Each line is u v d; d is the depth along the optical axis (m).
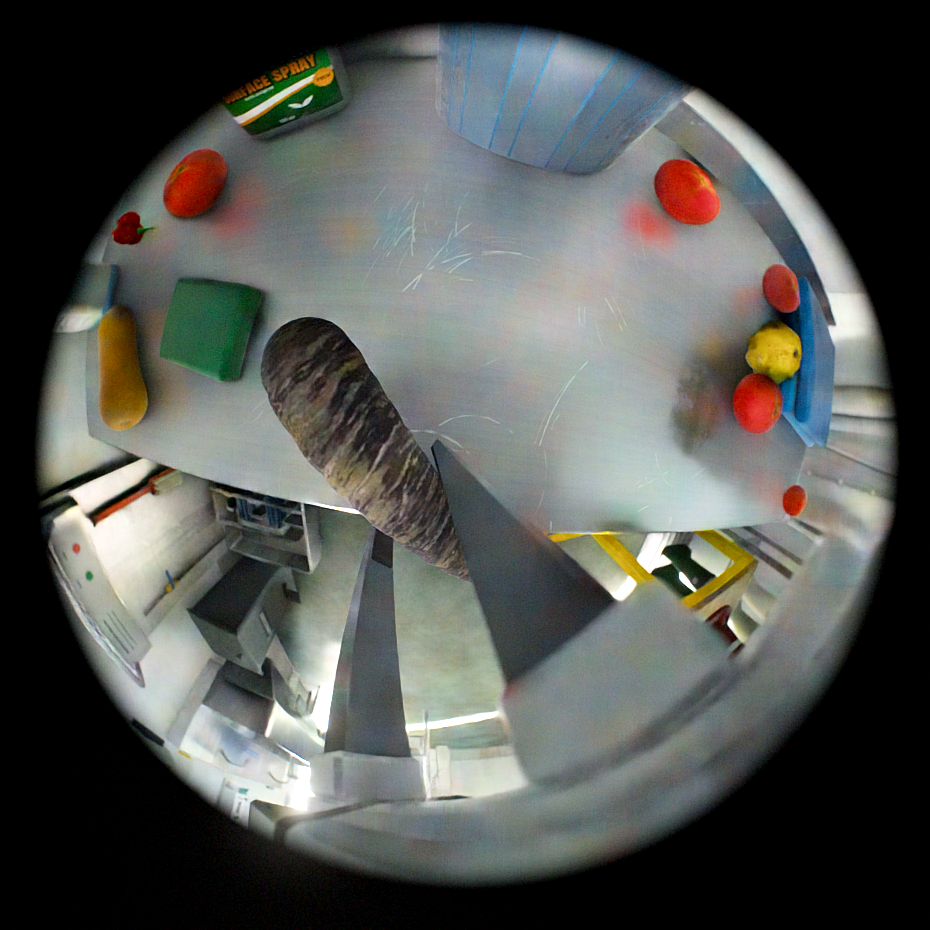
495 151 0.103
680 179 0.077
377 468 0.077
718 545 0.416
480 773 1.968
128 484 0.339
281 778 0.535
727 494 0.216
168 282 0.094
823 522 0.224
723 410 0.183
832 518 0.196
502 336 0.150
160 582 0.427
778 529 0.651
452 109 0.072
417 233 0.125
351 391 0.071
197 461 0.146
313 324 0.065
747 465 0.210
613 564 1.354
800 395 0.150
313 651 1.372
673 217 0.117
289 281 0.123
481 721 1.962
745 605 0.716
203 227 0.087
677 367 0.166
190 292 0.091
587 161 0.095
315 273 0.124
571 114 0.053
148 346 0.107
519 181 0.116
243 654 0.604
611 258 0.138
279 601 0.974
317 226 0.113
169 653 0.366
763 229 0.113
